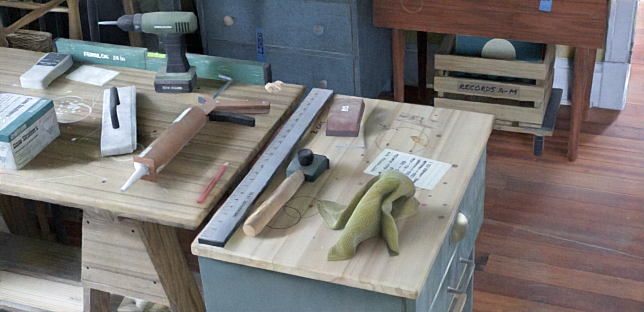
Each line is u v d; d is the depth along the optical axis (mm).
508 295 2738
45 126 2030
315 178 1850
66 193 1881
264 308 1754
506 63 3203
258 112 2097
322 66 3446
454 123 2025
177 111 2147
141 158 1874
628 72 3549
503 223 3039
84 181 1916
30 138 1986
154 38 3362
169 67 2203
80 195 1872
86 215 1931
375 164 1902
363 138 1994
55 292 2390
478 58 3229
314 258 1653
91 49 2369
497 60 3209
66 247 2584
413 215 1745
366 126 2037
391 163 1901
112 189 1884
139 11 3268
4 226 2661
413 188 1689
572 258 2865
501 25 3096
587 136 3465
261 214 1723
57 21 3113
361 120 2058
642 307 2660
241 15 3462
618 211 3057
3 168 1972
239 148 1990
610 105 3615
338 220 1707
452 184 1825
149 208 1818
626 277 2775
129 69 2351
